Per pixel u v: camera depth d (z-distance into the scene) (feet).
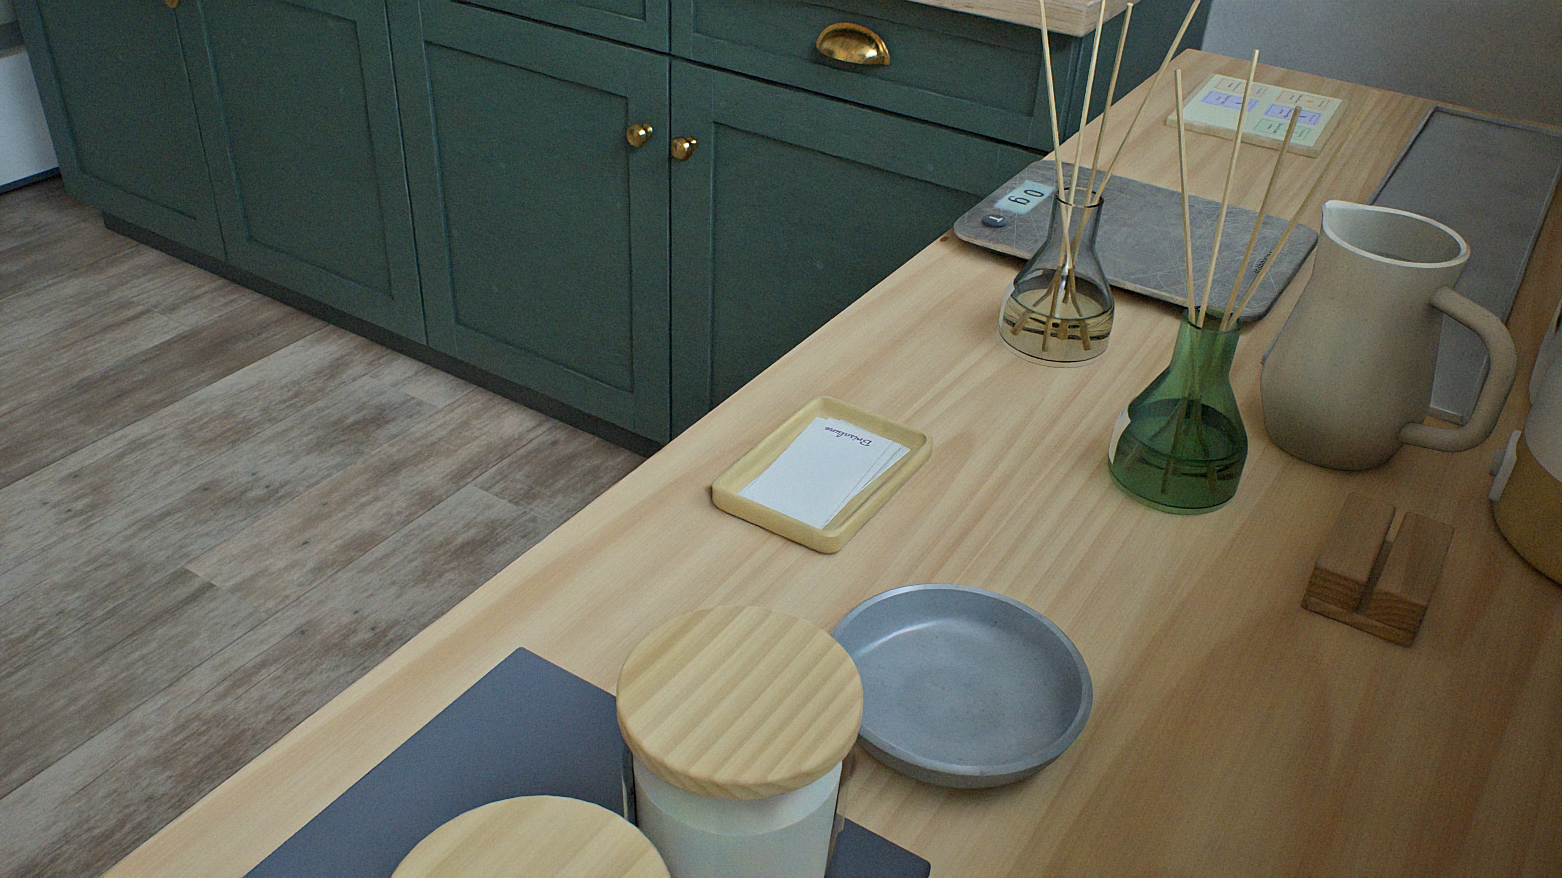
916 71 5.182
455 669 1.842
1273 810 1.697
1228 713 1.837
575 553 2.064
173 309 8.560
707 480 2.240
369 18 6.698
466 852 1.168
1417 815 1.700
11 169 9.523
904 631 1.885
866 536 2.132
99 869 5.001
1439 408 2.500
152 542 6.608
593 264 6.672
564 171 6.482
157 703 5.714
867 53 5.161
